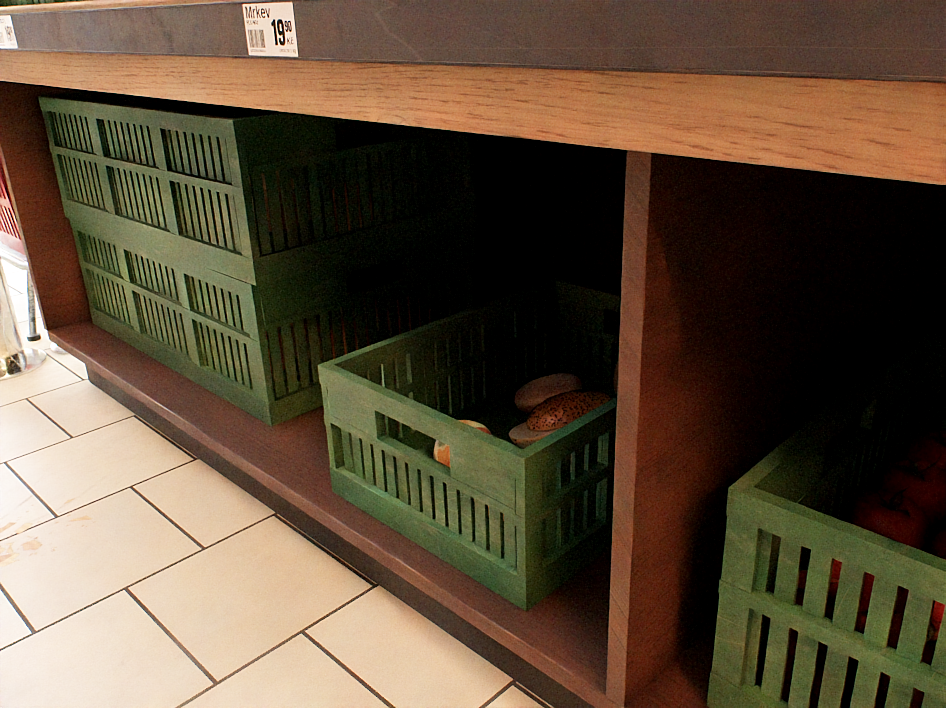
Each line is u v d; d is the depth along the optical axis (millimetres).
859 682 551
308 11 594
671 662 688
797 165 394
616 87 447
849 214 719
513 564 758
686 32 393
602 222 1563
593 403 959
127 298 1362
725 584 595
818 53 353
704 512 661
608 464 792
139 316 1338
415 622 917
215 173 1030
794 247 655
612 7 418
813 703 603
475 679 837
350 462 916
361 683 837
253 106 719
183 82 790
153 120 1080
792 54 361
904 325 915
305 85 651
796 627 563
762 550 574
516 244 1741
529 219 1694
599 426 762
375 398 826
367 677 844
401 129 1128
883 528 681
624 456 566
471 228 1278
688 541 653
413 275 1218
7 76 1142
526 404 1060
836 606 546
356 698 819
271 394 1091
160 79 821
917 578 492
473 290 1318
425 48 521
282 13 617
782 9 359
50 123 1337
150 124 1090
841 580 537
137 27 788
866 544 508
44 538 1090
